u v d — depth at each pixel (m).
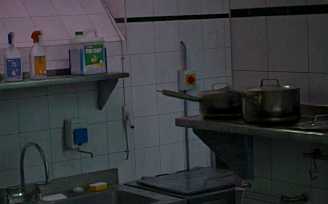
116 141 5.010
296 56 2.800
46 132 4.706
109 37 4.965
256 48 2.958
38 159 4.683
